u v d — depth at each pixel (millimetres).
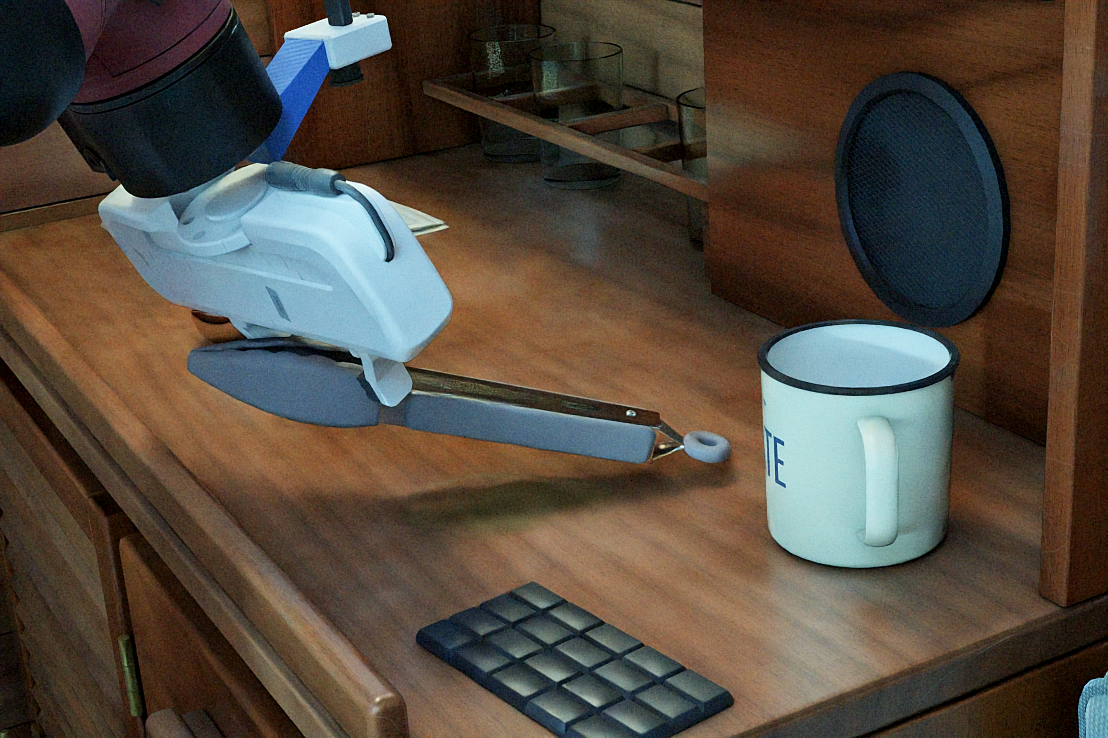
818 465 768
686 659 723
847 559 780
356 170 1480
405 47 1481
